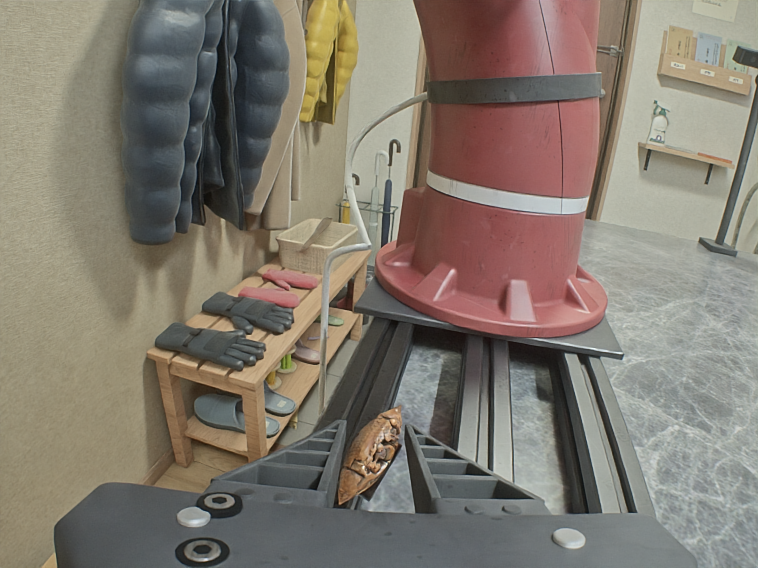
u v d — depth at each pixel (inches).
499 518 3.07
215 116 39.56
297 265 63.14
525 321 12.04
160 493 3.02
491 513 3.63
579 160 11.72
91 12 27.28
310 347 66.06
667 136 73.39
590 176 12.40
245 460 51.46
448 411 11.17
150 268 41.17
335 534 2.74
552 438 10.42
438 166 13.20
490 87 11.09
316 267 62.27
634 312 17.66
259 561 2.34
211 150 38.85
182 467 49.12
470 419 9.13
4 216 24.95
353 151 17.28
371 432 6.26
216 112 39.47
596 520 3.00
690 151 71.32
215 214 45.66
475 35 11.11
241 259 58.45
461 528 2.91
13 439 27.75
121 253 36.94
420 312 12.93
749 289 22.05
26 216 26.70
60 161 28.57
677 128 72.26
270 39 38.02
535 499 3.93
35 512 29.99
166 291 44.26
